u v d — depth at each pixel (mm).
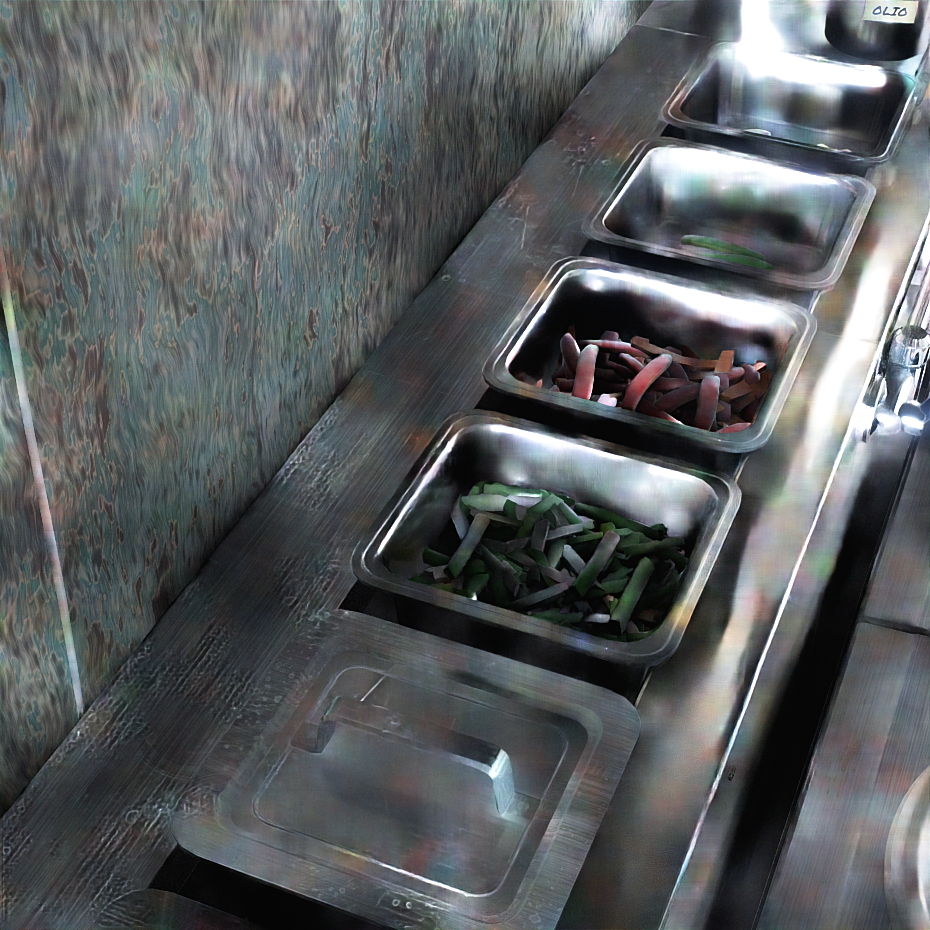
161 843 711
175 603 827
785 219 1200
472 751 717
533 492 946
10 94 607
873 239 1115
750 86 1349
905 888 1067
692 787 742
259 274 846
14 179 623
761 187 1195
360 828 720
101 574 770
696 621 824
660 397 1020
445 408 957
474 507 941
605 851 713
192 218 763
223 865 700
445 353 1000
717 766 752
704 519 906
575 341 1068
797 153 1224
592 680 840
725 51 1336
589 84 1287
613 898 694
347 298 967
